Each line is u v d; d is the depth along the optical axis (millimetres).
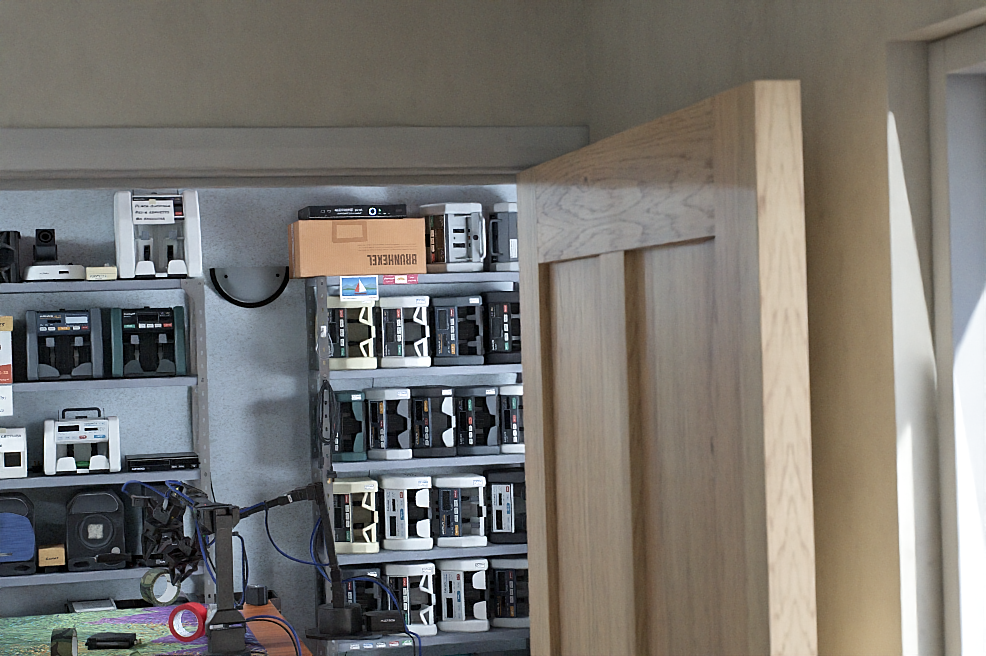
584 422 2029
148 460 6555
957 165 1453
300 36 2210
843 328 1568
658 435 1750
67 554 6488
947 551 1471
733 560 1504
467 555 6785
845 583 1581
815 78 1608
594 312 1971
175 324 6587
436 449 6780
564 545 2141
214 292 6898
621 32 2146
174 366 6560
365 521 6818
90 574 6462
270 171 2201
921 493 1480
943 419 1470
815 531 1640
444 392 6778
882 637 1513
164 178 2214
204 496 4720
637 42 2089
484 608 6824
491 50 2268
